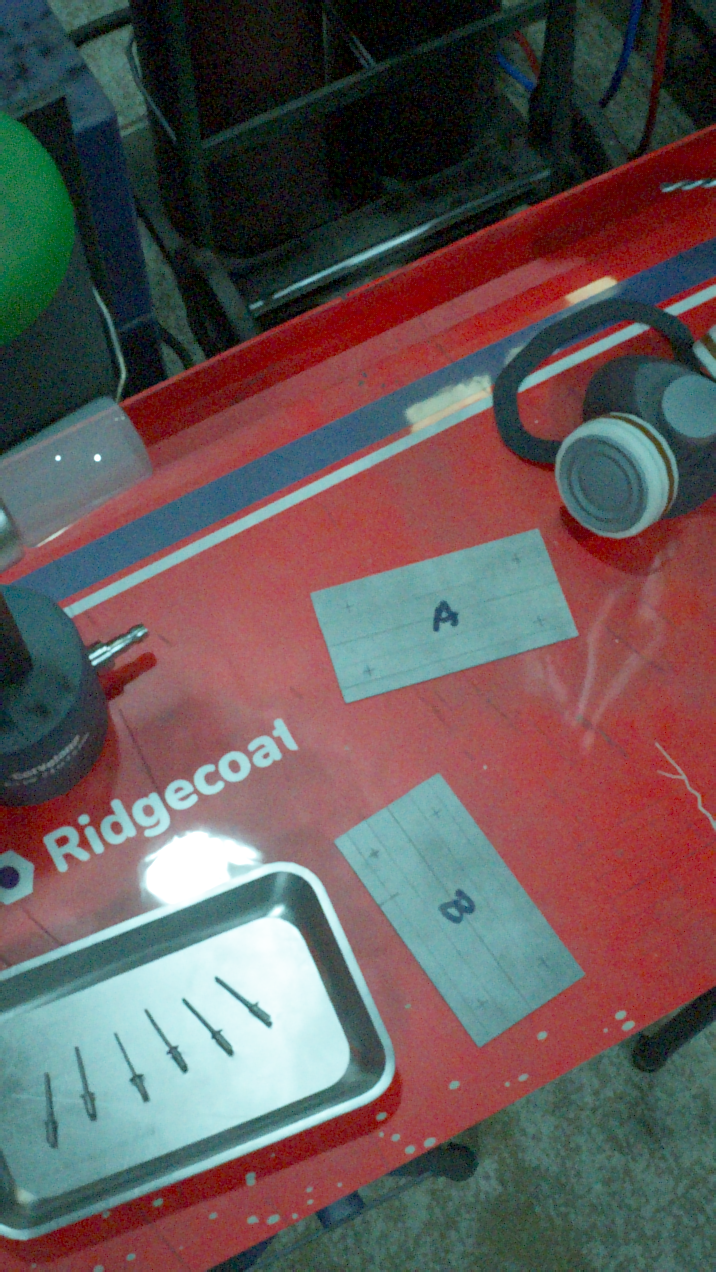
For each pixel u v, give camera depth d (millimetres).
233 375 1191
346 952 1051
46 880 1110
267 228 2100
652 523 1187
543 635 1159
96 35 2329
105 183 1459
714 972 1083
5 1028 1068
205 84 1846
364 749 1136
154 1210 1039
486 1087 1062
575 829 1116
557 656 1156
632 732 1137
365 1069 1051
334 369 1221
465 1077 1064
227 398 1202
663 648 1157
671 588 1171
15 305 1126
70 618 1063
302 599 1172
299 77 1887
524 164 2143
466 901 1099
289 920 1088
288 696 1149
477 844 1112
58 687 1042
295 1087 1054
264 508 1195
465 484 1199
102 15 2341
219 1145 1036
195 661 1158
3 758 1034
